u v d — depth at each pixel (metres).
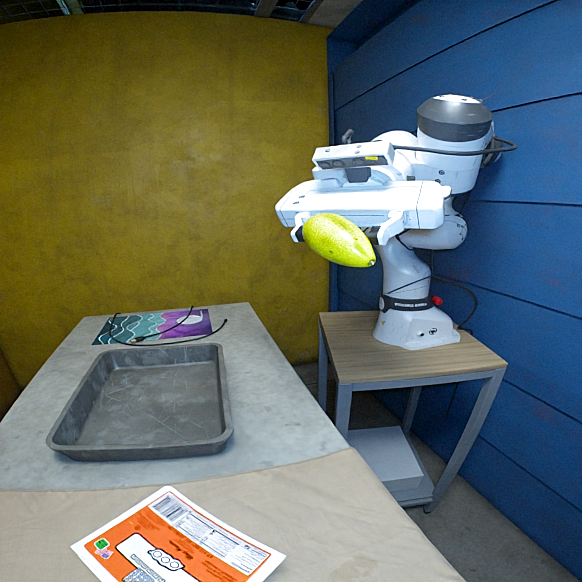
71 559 0.158
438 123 0.331
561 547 0.509
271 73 1.384
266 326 1.842
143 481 0.284
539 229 0.666
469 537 0.688
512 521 0.709
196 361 0.582
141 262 1.497
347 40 1.413
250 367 0.580
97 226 1.367
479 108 0.310
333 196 0.363
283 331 1.890
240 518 0.243
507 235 0.763
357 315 0.934
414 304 0.691
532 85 0.548
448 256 0.995
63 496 0.235
